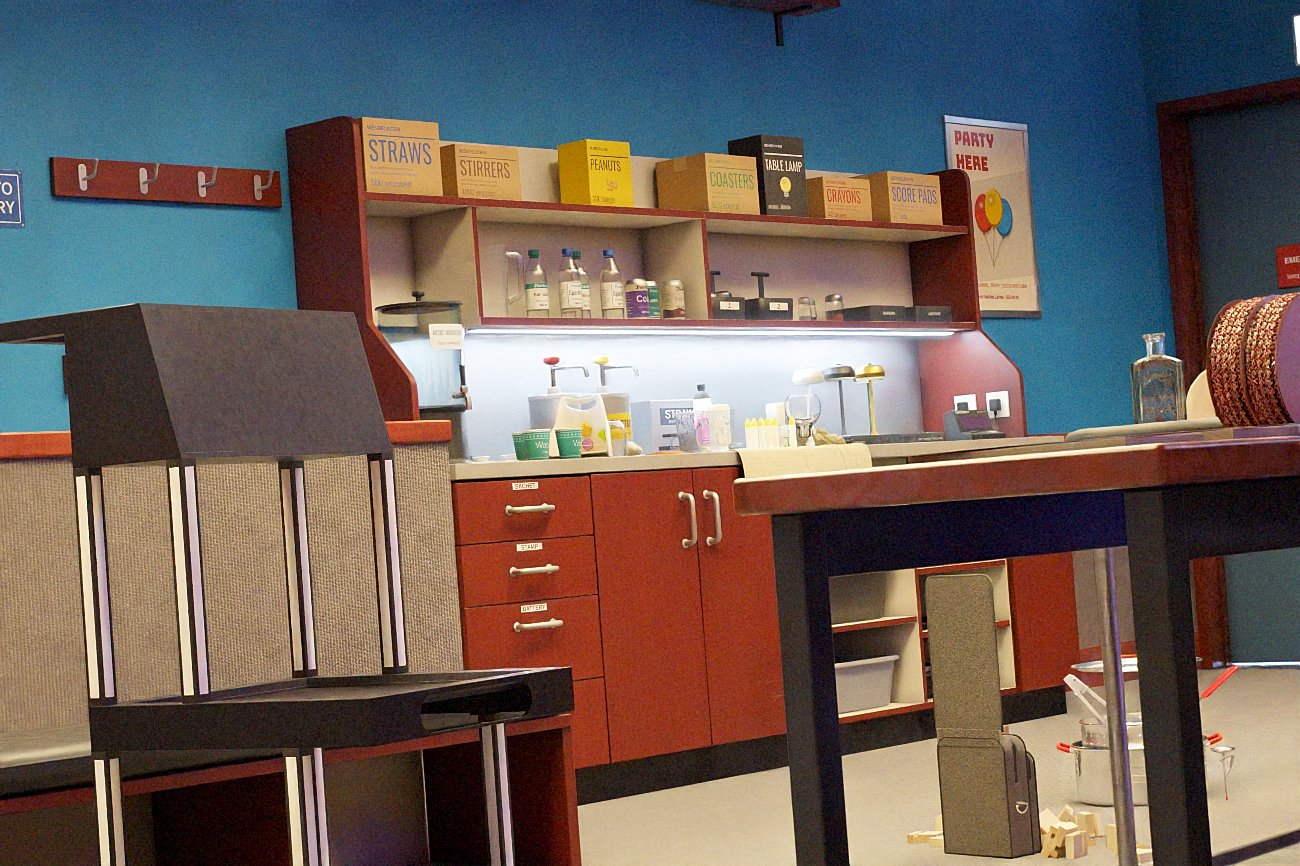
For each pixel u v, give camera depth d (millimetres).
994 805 5182
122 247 6360
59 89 6259
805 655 2042
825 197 8075
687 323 7492
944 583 5271
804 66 8413
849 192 8165
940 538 2189
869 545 2116
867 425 8481
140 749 3664
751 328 7758
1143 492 1830
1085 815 5253
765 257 8167
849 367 7825
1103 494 2380
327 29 6908
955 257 8602
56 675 4481
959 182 8584
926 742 7726
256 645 4808
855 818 5997
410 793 5028
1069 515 2336
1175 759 1818
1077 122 9593
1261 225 9768
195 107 6560
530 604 6518
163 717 3640
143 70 6449
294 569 4093
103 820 3702
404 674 3968
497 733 3893
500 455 7234
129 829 4539
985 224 9090
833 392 8362
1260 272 9775
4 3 6162
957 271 8598
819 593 2054
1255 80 9642
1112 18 9830
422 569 5129
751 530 7174
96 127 6330
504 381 7268
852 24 8621
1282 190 9705
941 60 8982
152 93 6464
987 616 5178
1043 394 9288
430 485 5162
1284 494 1963
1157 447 1796
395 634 3991
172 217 6480
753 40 8230
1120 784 3673
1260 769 6391
